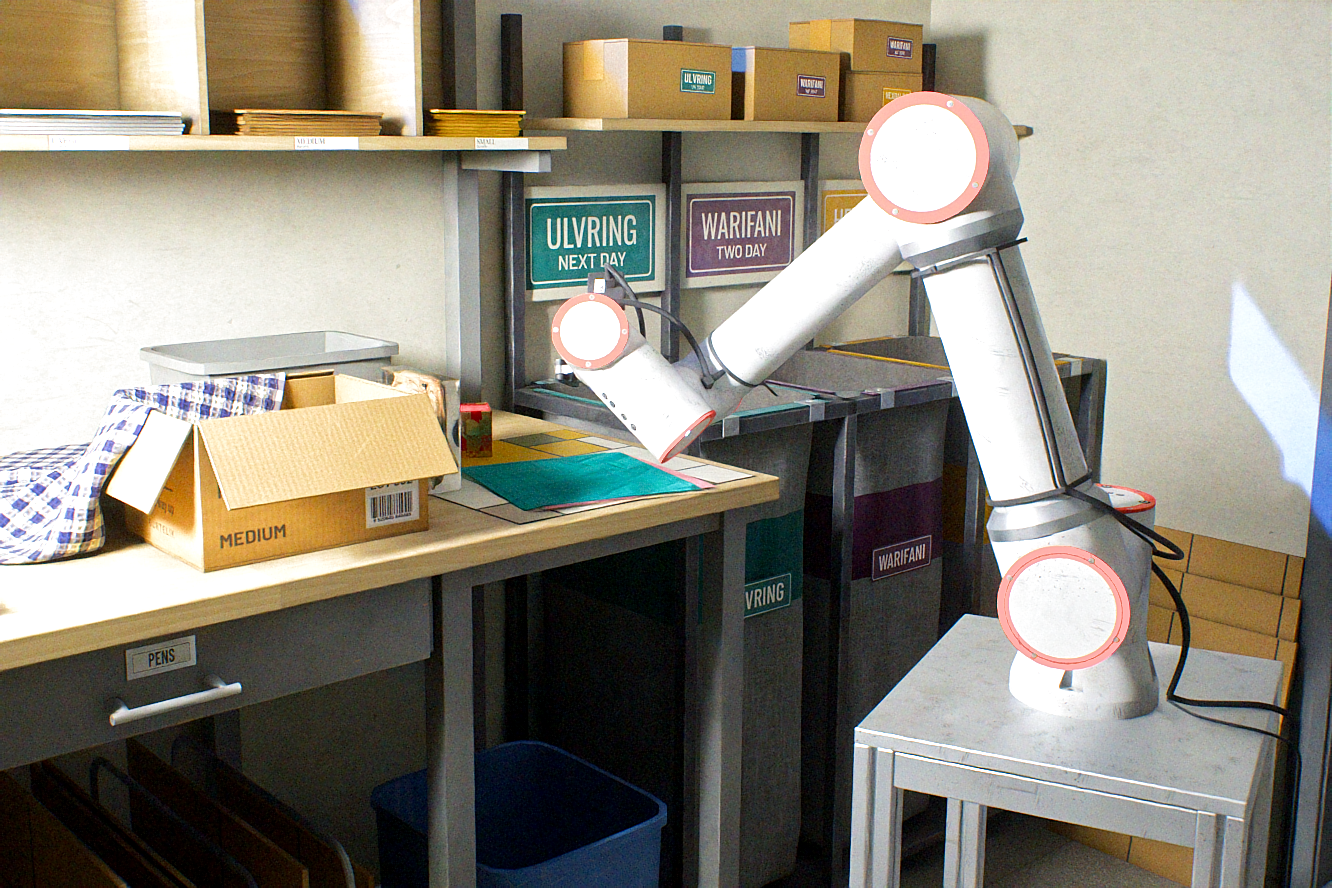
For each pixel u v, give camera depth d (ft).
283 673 4.952
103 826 5.708
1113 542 4.429
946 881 5.995
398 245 7.544
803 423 7.521
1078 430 9.355
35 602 4.549
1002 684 5.151
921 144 4.326
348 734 7.773
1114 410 9.353
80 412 6.590
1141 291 9.116
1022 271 4.439
